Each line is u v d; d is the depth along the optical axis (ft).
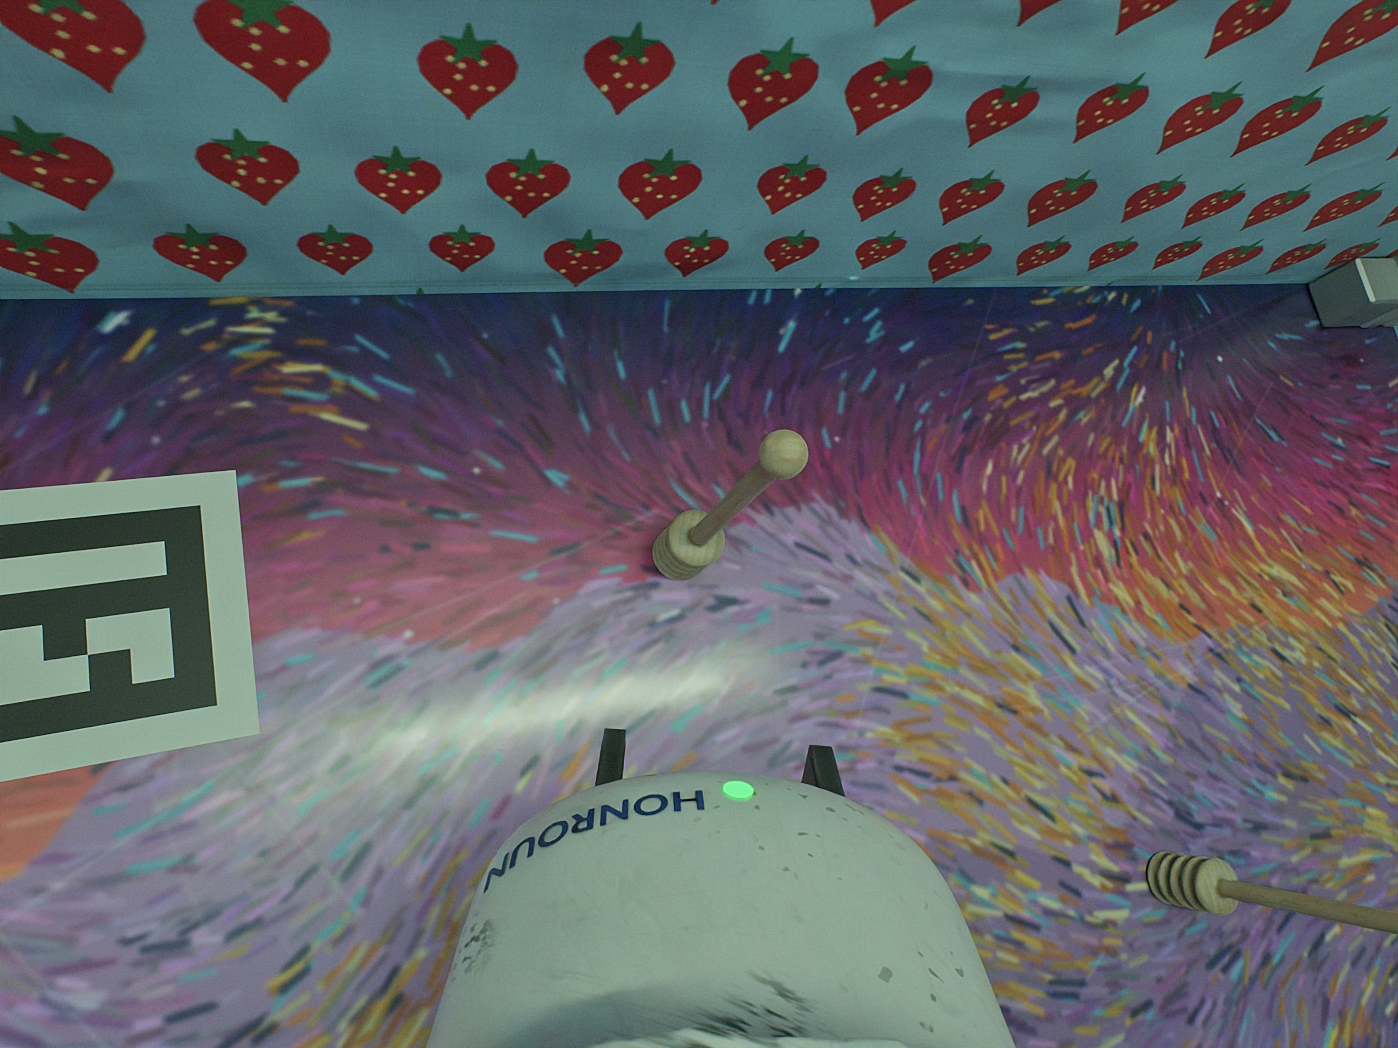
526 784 0.849
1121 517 1.175
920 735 0.995
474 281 0.944
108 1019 0.703
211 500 0.827
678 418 1.005
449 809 0.821
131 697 0.765
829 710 0.968
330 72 0.624
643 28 0.637
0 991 0.687
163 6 0.549
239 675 0.796
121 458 0.813
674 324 1.037
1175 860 1.012
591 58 0.656
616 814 0.350
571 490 0.942
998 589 1.081
